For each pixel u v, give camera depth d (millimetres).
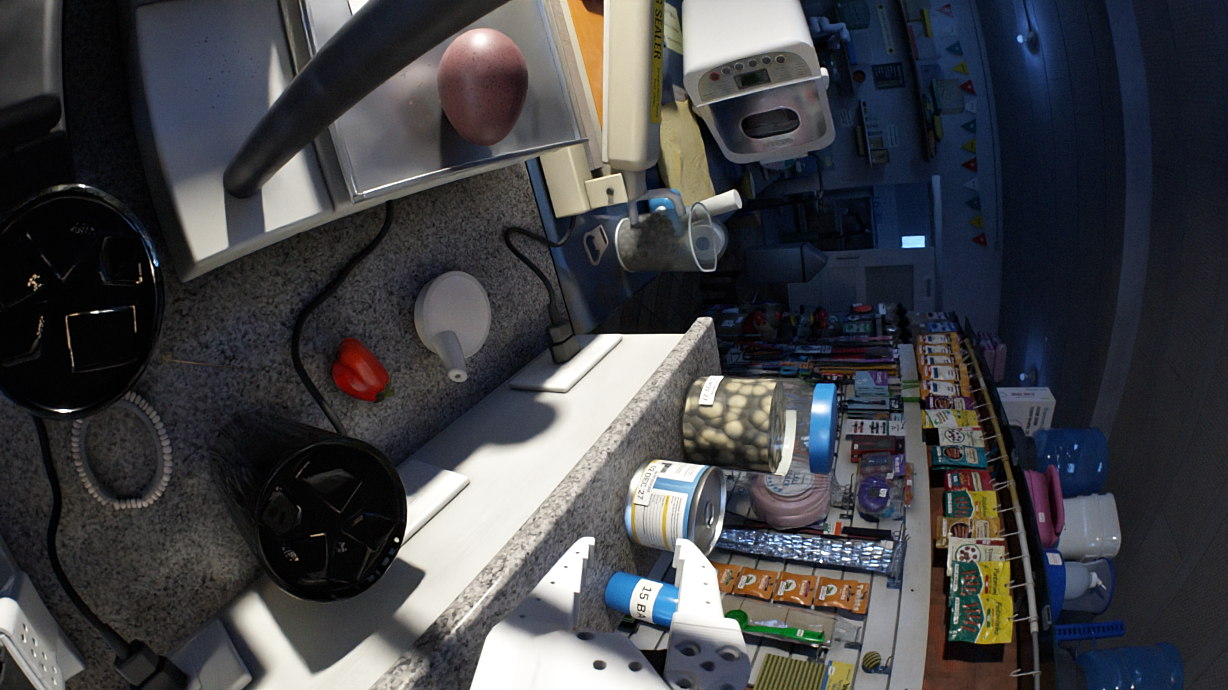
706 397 374
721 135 984
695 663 88
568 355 456
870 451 1633
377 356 347
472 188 431
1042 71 2066
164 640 174
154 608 175
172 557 195
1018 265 3449
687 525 278
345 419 320
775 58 747
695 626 102
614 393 389
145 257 120
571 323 571
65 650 104
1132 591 1038
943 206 4165
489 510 281
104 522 160
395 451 358
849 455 1750
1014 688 669
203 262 170
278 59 189
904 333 2944
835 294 5270
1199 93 565
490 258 454
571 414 373
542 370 453
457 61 234
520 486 298
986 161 3679
